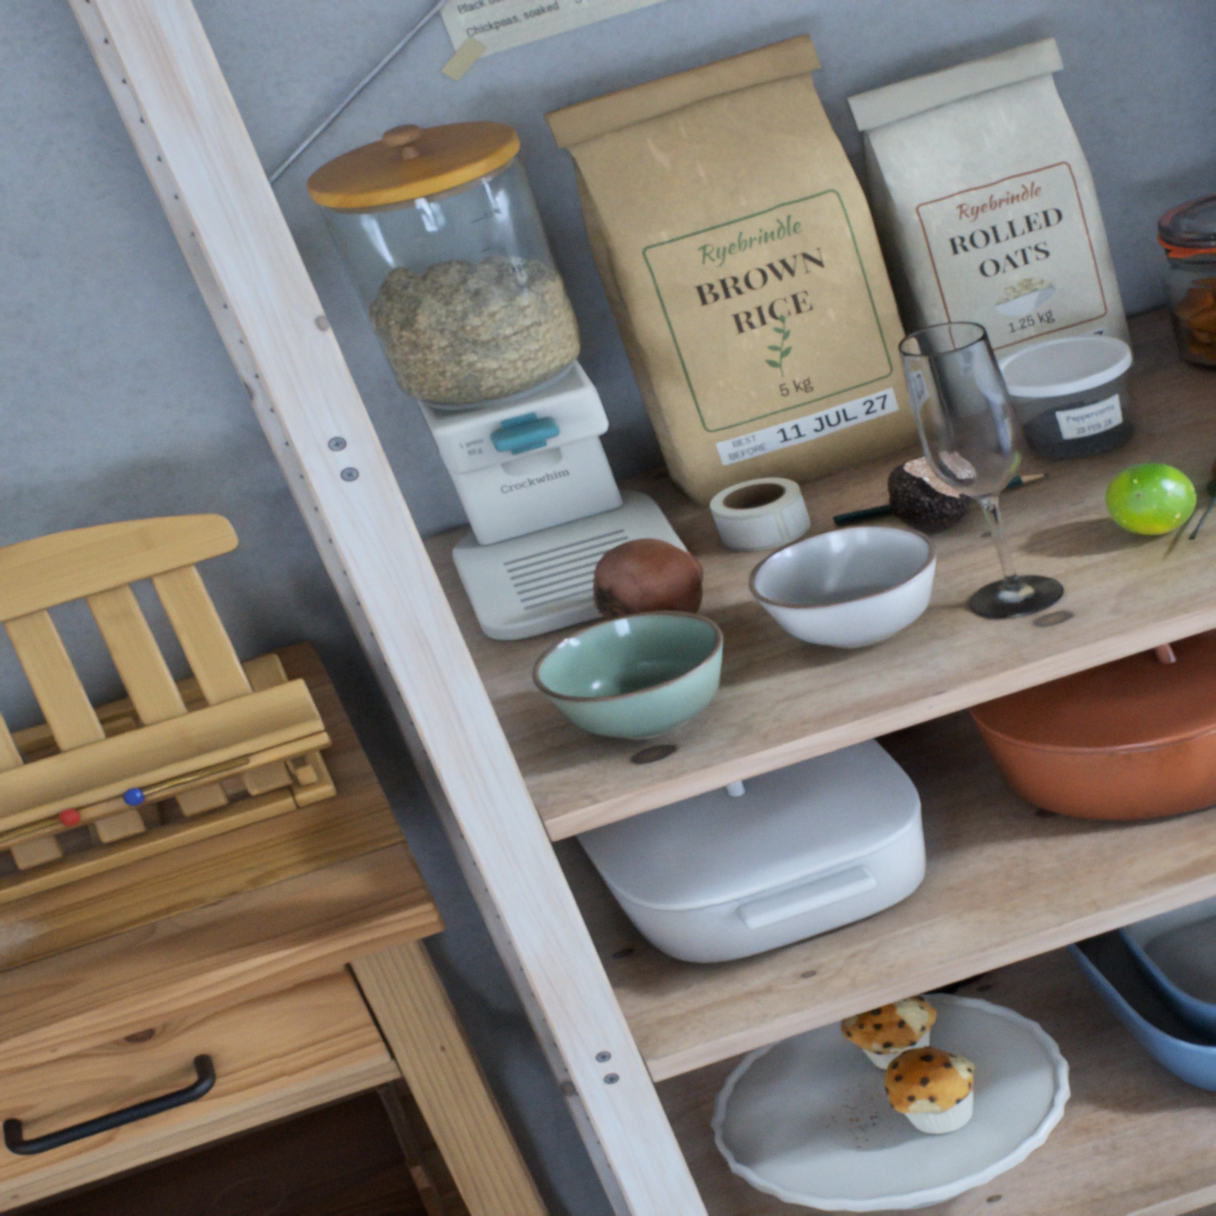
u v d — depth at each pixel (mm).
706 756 1635
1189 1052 1933
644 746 1666
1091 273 1965
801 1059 2013
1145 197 2082
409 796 2173
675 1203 1771
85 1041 1649
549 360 1811
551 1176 2391
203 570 2036
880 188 1950
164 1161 2094
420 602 1519
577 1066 1699
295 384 1440
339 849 1752
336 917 1675
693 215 1864
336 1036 1712
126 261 1910
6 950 1738
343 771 1851
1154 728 1786
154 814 1849
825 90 1978
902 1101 1874
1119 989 2097
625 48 1926
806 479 1973
